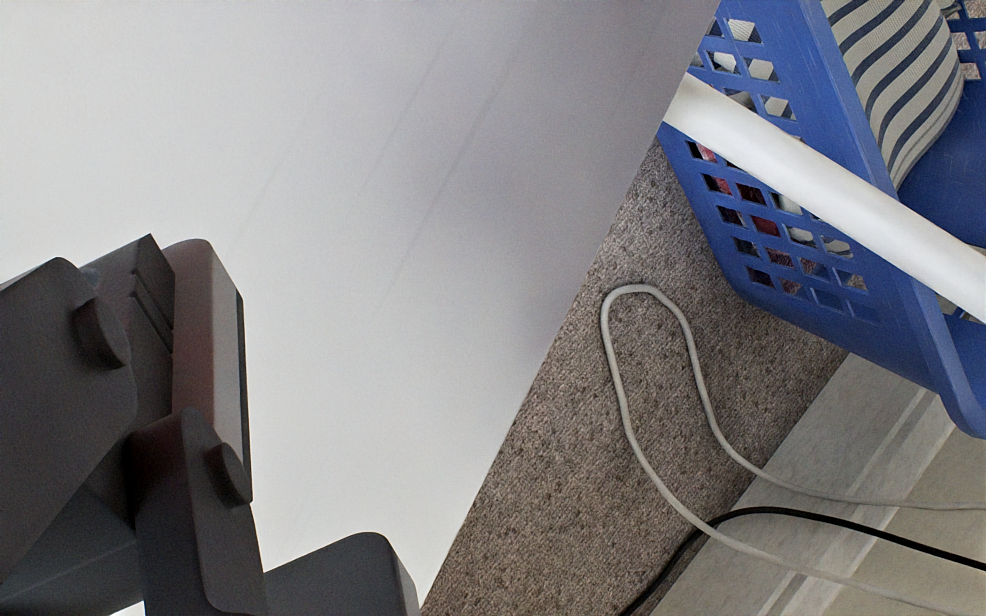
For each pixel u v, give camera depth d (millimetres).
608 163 253
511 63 237
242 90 207
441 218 232
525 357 247
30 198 190
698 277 1426
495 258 240
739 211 1355
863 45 1380
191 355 142
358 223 223
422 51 226
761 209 1311
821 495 1440
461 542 1285
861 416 1516
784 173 641
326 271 220
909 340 1270
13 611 117
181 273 155
